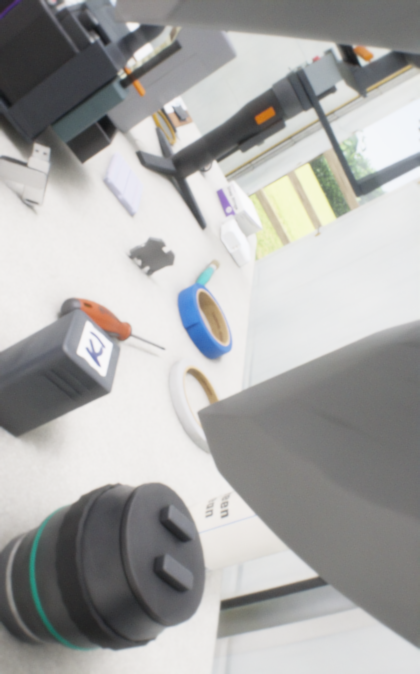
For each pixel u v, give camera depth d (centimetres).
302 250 131.0
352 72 61.8
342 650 40.0
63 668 24.3
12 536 25.5
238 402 8.3
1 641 22.1
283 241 492.5
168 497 23.9
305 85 71.7
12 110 40.5
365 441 5.8
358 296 91.8
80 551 20.4
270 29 6.7
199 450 48.3
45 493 28.9
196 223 83.7
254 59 287.3
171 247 67.1
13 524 25.9
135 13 6.7
